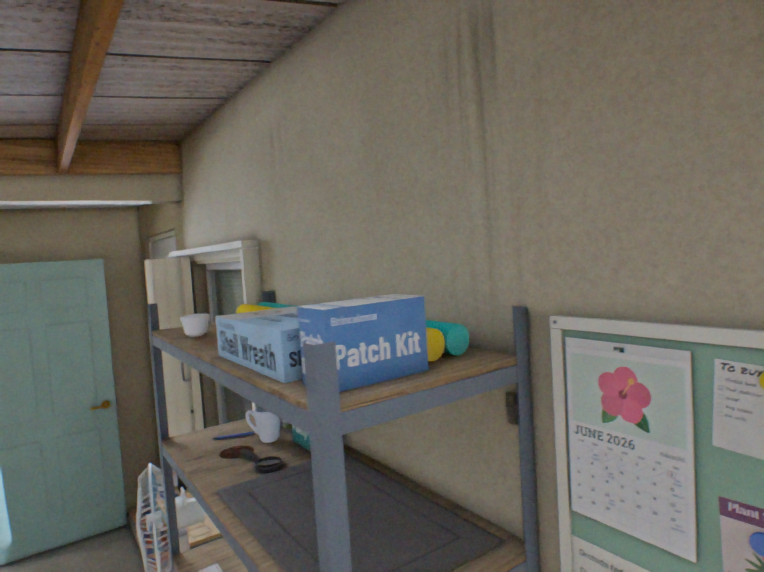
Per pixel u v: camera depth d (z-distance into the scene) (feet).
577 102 2.722
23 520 11.492
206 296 9.546
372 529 3.492
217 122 7.614
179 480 9.266
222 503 4.052
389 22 4.003
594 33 2.607
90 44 3.708
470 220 3.456
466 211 3.480
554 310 2.956
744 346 2.113
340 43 4.619
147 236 12.744
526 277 3.104
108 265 13.160
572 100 2.745
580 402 2.788
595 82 2.627
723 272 2.210
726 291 2.206
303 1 4.471
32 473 11.588
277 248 6.151
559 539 3.054
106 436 12.457
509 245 3.194
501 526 3.445
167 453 5.352
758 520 2.138
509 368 3.023
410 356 2.829
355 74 4.459
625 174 2.537
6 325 11.319
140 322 13.599
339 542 2.364
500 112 3.163
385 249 4.303
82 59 4.202
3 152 7.946
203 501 4.239
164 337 4.999
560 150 2.834
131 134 8.574
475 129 3.348
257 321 3.304
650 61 2.389
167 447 5.390
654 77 2.380
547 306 2.994
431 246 3.812
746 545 2.183
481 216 3.370
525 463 3.100
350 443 5.068
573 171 2.778
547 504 3.108
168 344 4.852
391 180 4.154
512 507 3.348
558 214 2.880
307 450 5.056
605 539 2.752
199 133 8.410
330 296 5.159
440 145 3.639
